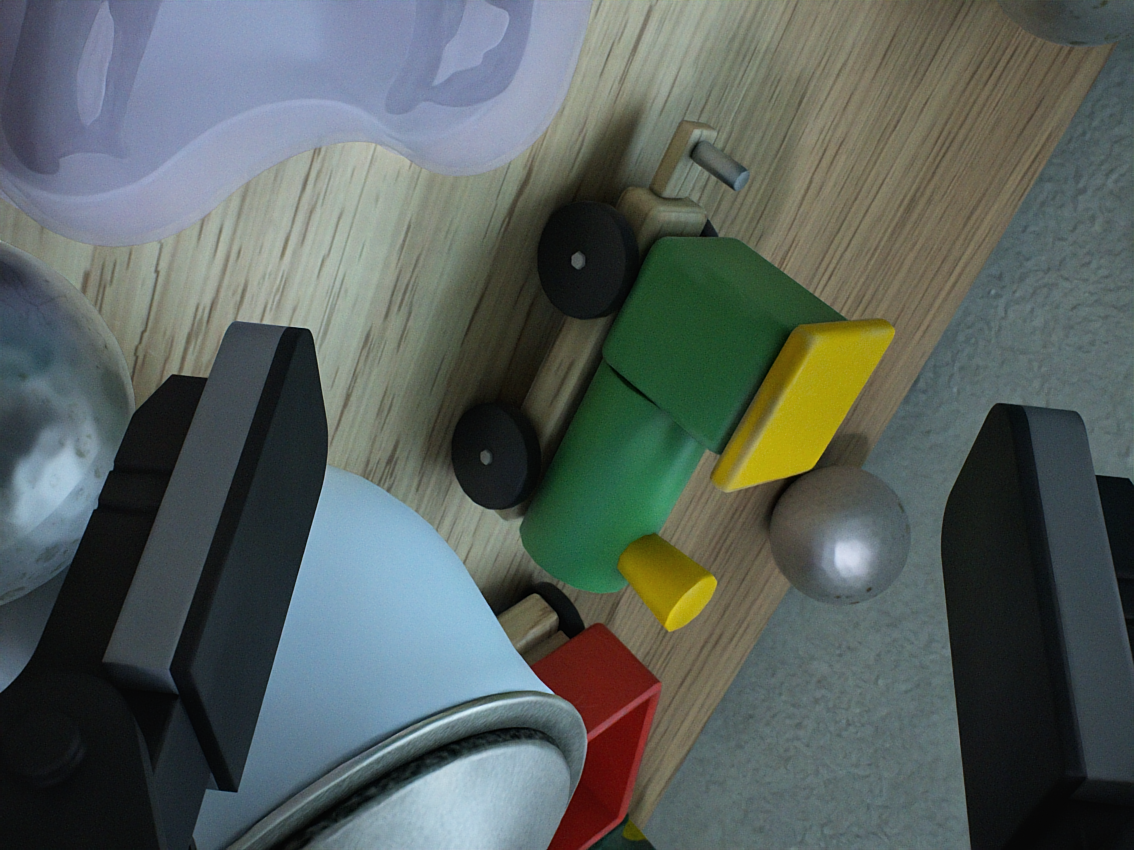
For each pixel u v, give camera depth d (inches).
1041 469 4.24
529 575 12.26
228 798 5.51
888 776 18.36
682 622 9.26
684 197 9.02
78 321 5.27
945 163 12.88
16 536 5.00
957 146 12.82
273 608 4.54
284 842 5.57
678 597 8.97
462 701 6.14
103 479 5.30
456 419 9.74
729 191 10.38
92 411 5.18
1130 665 3.78
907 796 18.19
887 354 15.10
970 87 12.19
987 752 4.23
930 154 12.51
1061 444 4.31
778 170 10.70
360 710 5.87
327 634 6.12
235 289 7.35
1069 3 9.68
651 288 8.50
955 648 4.72
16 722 3.42
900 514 14.83
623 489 9.02
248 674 4.29
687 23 8.66
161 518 3.97
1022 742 3.92
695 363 8.33
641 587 9.20
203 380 4.53
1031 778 3.81
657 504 9.17
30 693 3.53
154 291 6.95
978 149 13.21
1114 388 15.30
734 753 20.27
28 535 5.04
